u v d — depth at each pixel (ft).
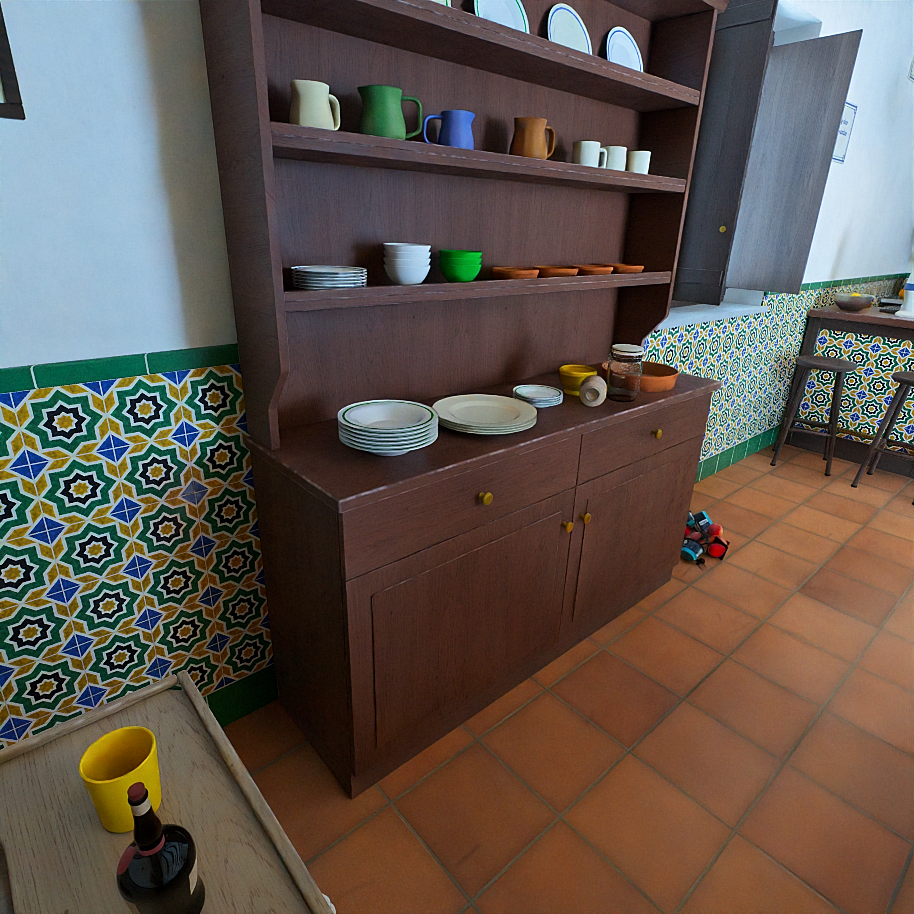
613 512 6.107
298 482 4.011
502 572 5.094
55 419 3.804
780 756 5.302
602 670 6.268
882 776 5.137
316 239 4.535
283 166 4.207
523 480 4.919
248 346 4.258
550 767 5.124
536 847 4.460
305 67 4.105
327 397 5.025
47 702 4.306
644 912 4.057
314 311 4.705
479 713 5.667
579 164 5.733
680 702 5.875
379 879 4.210
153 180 3.797
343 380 5.081
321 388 4.959
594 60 5.017
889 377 11.477
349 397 5.175
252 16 3.202
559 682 6.084
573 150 5.757
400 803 4.765
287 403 4.790
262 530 4.935
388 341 5.273
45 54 3.274
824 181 9.156
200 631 4.973
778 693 6.029
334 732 4.730
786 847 4.517
